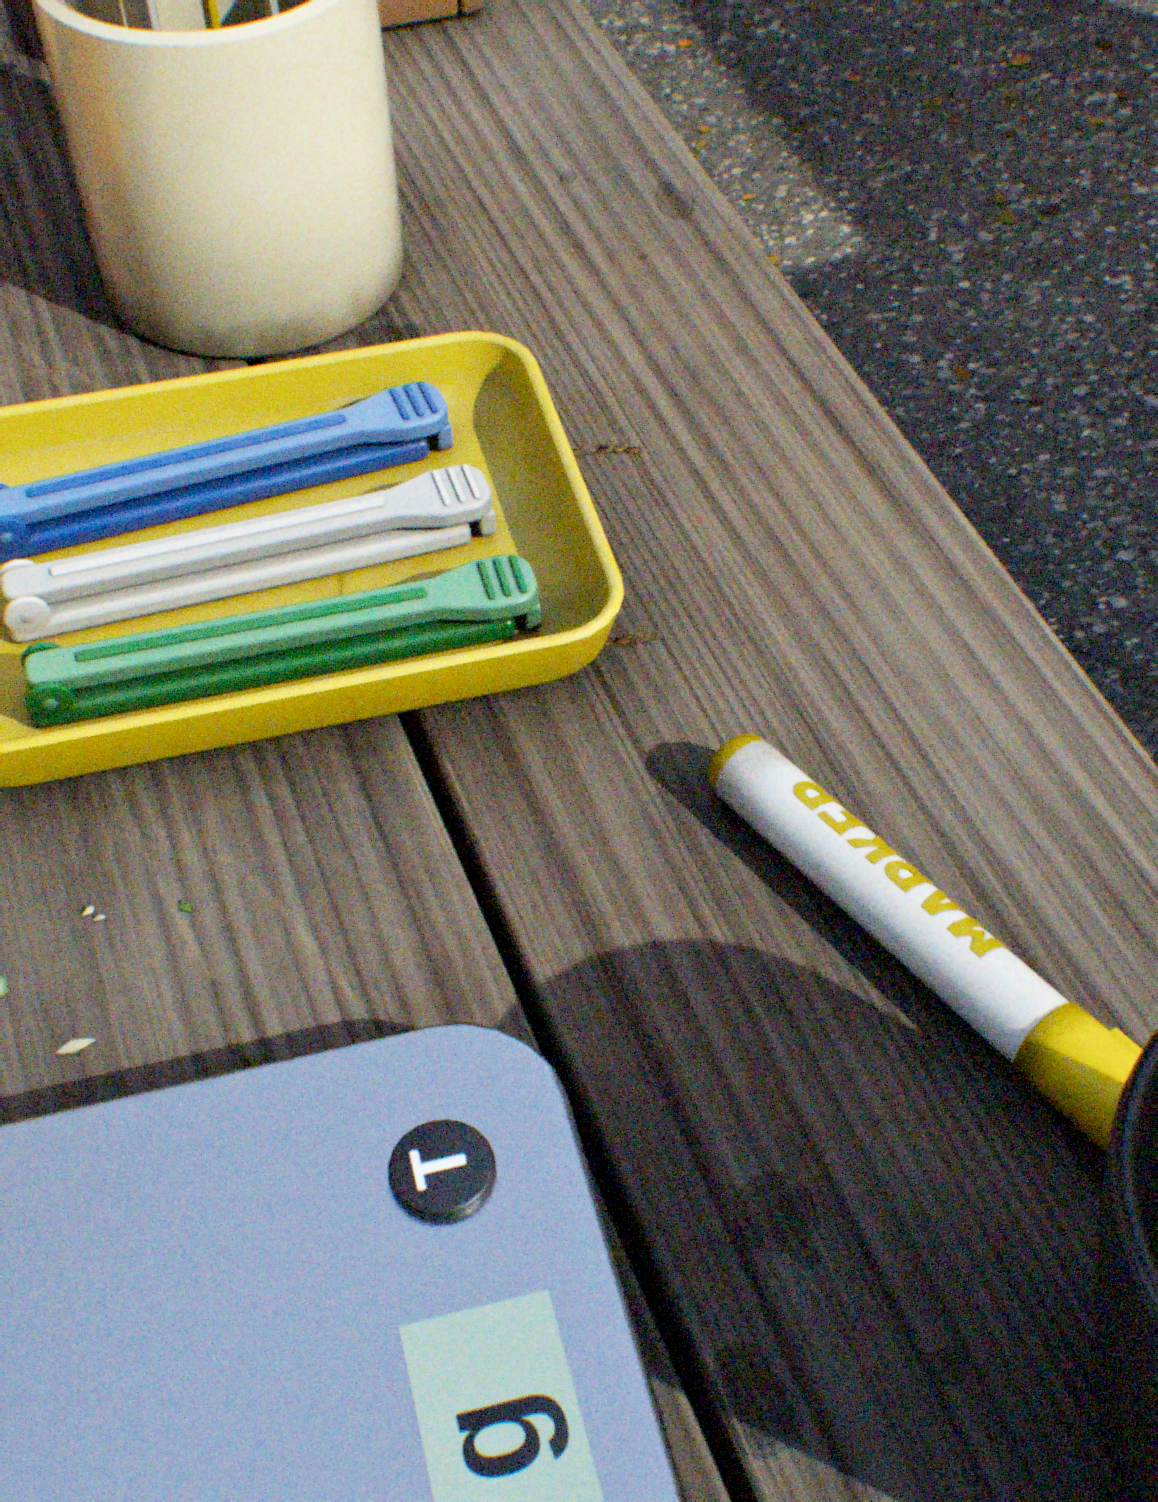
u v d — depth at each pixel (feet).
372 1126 1.101
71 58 1.498
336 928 1.266
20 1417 0.997
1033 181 6.252
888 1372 1.062
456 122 1.900
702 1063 1.192
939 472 5.352
